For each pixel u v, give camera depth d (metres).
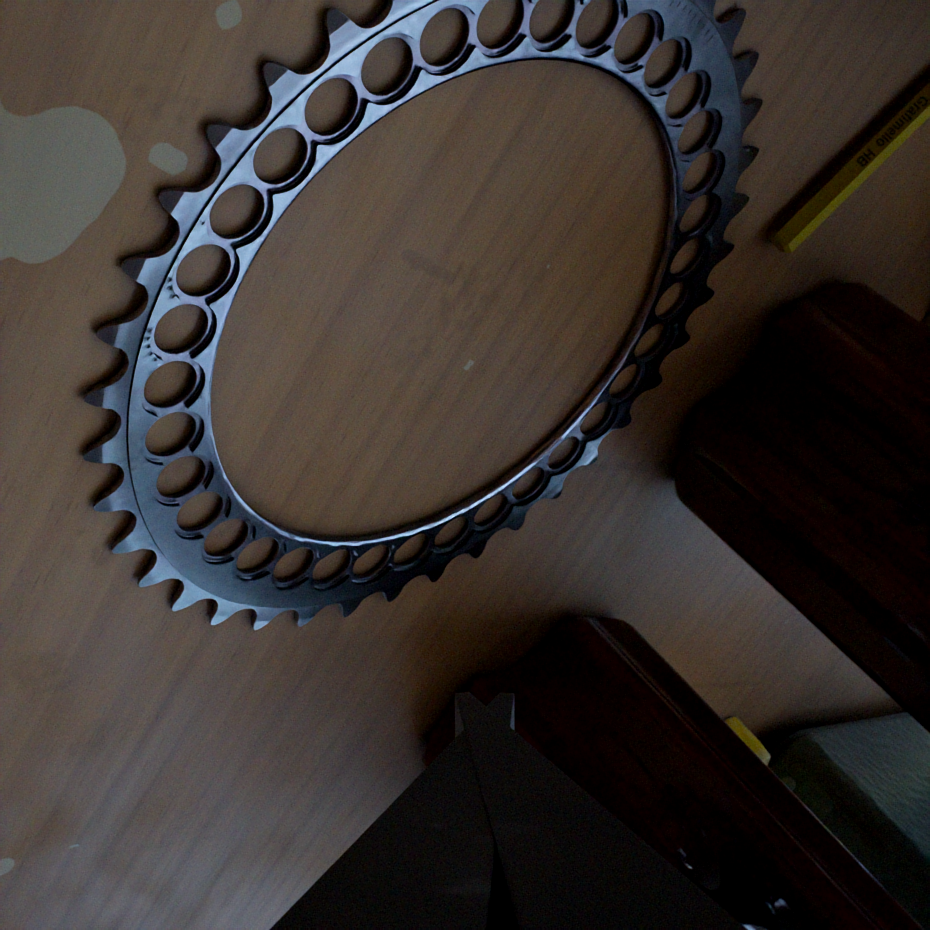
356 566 0.298
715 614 0.442
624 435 0.333
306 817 0.359
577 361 0.300
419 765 0.380
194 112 0.198
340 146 0.215
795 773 0.536
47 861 0.298
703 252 0.299
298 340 0.241
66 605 0.249
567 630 0.369
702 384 0.340
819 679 0.555
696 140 0.275
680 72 0.255
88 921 0.325
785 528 0.324
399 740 0.363
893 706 0.654
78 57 0.181
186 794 0.316
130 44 0.185
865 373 0.317
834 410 0.327
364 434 0.270
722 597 0.437
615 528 0.361
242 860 0.353
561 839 0.103
